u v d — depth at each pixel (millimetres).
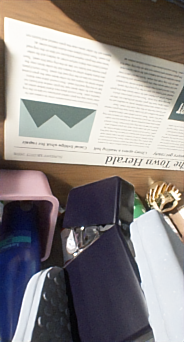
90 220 95
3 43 239
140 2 245
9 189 300
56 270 91
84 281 83
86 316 76
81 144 345
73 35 249
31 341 64
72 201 112
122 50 270
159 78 305
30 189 309
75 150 350
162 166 422
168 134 374
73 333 77
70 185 401
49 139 326
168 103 334
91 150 357
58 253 444
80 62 267
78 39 251
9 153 325
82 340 73
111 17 248
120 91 304
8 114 287
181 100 337
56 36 244
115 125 337
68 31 246
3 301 264
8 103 278
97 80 286
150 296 51
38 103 287
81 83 284
